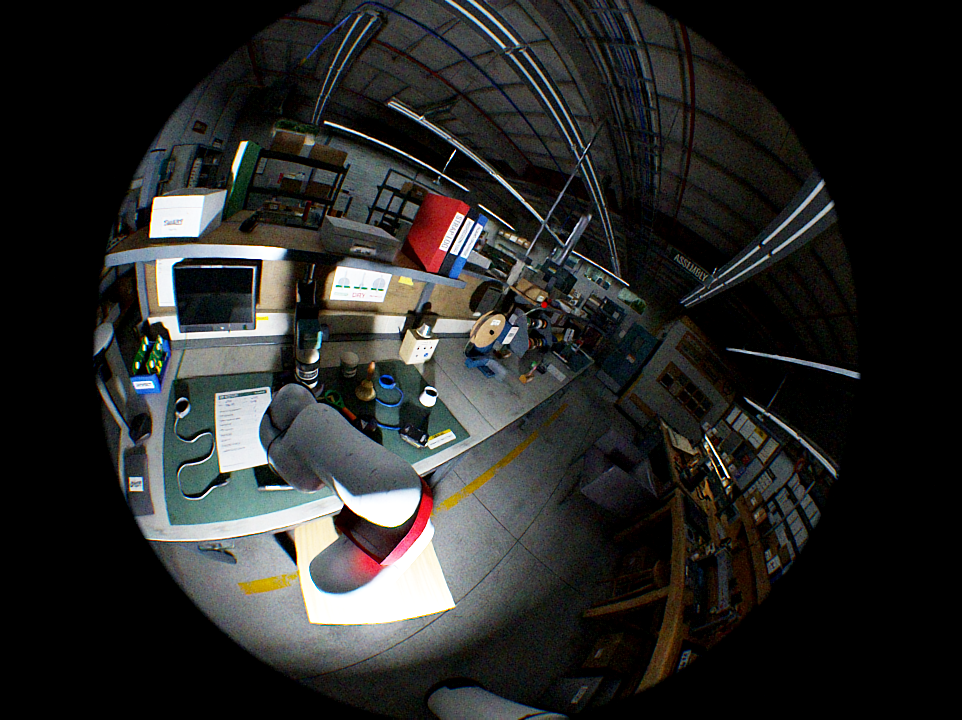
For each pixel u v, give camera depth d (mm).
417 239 831
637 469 1659
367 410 702
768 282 1094
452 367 1211
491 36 370
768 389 1952
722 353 2930
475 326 1076
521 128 2463
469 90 1768
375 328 1083
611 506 1427
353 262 557
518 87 1369
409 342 1006
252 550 355
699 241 2093
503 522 1356
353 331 994
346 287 861
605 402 4662
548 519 1506
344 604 78
